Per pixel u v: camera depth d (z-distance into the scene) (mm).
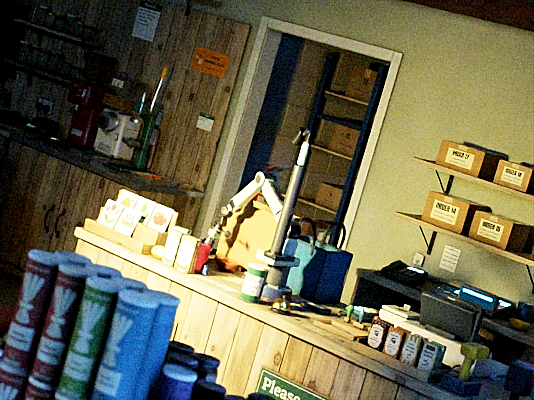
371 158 7799
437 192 7286
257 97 8481
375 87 9163
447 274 7444
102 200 8244
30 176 8660
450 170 7155
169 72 8816
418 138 7632
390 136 7749
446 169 7170
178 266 5588
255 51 8395
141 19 9009
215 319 5429
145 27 8980
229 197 8558
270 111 9164
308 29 8156
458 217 7150
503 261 7240
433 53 7618
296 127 9441
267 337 5258
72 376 2626
